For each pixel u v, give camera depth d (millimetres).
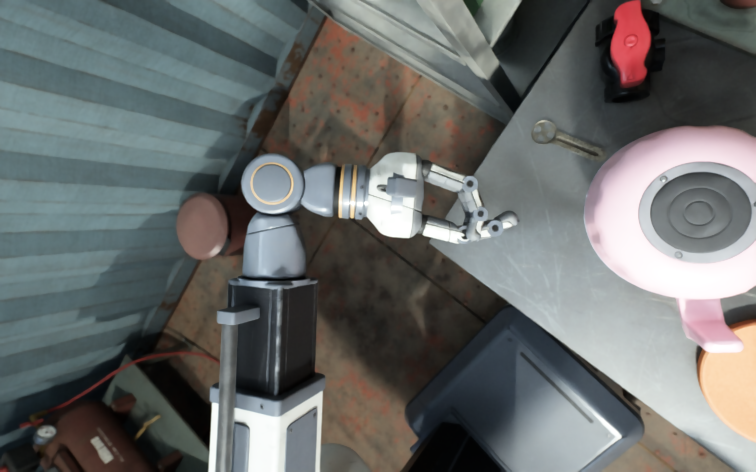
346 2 1261
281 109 1969
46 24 1173
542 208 676
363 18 1240
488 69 789
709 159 420
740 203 411
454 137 1650
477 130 1615
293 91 1941
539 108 676
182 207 1707
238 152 1943
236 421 456
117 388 1979
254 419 447
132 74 1429
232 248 1716
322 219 1892
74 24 1205
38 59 1217
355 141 1821
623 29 522
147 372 2338
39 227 1499
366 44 1793
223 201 1682
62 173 1423
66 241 1586
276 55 1836
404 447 1754
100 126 1410
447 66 1144
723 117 586
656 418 1406
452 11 575
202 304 2178
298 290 472
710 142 423
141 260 1886
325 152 1880
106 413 1804
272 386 448
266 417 441
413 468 1143
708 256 422
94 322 1940
